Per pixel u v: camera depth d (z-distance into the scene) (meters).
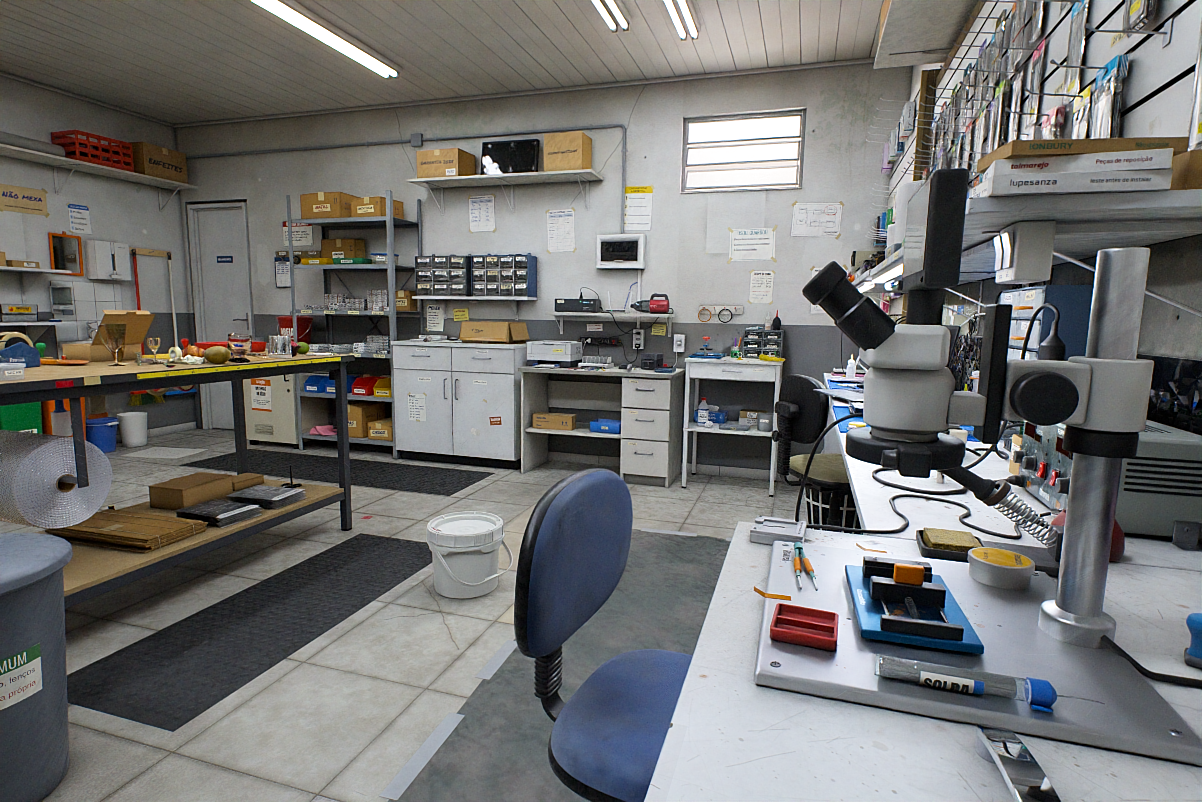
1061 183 0.700
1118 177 0.687
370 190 5.100
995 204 0.729
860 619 0.537
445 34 3.678
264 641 2.165
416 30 3.633
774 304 4.286
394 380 4.743
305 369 2.939
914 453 0.494
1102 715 0.429
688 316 4.469
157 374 2.229
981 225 0.833
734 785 0.376
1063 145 0.698
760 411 4.291
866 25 3.478
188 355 2.566
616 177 4.495
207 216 5.698
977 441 1.454
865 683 0.462
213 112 5.220
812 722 0.436
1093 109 1.243
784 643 0.517
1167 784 0.383
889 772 0.389
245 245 5.534
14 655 1.364
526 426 4.493
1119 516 0.817
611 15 3.337
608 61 4.033
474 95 4.710
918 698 0.445
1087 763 0.400
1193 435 0.825
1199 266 0.908
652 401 4.122
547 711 1.194
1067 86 1.354
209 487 2.947
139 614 2.348
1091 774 0.390
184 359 2.544
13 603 1.352
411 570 2.779
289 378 5.058
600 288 4.634
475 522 2.704
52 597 1.449
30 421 4.400
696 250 4.394
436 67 4.179
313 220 4.826
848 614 0.570
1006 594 0.617
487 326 4.522
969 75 2.195
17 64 4.250
